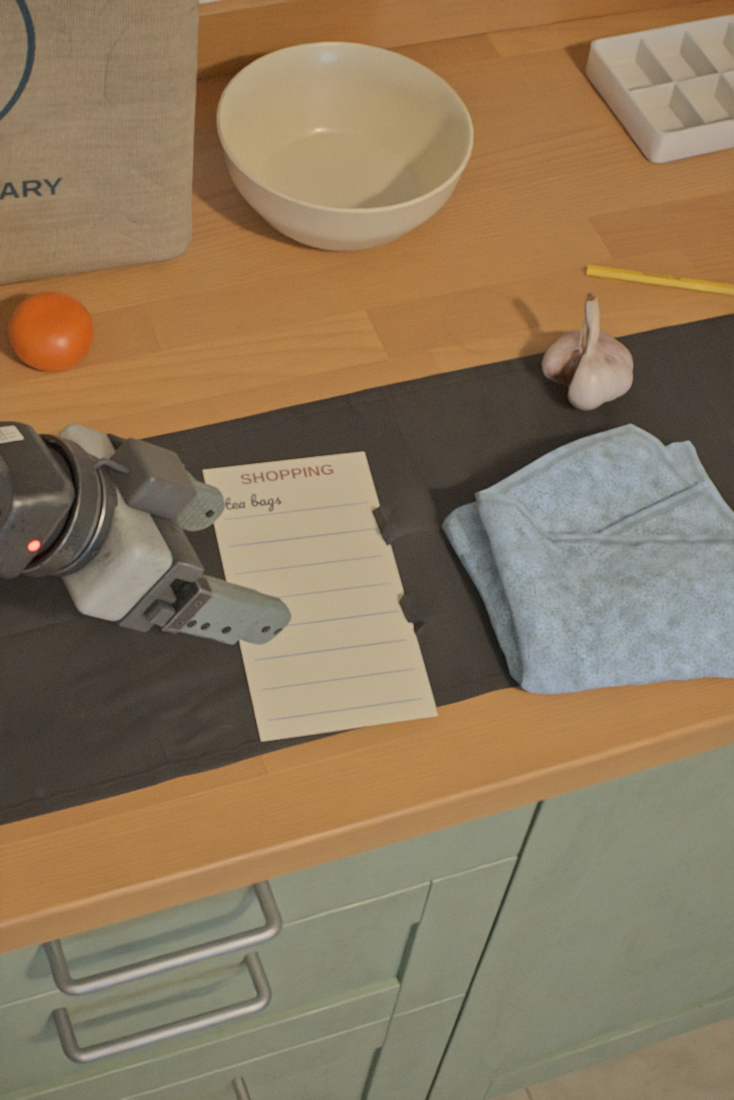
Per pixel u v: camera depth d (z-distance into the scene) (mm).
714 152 1322
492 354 1182
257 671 1022
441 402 1152
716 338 1209
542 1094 1831
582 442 1104
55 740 986
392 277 1214
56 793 966
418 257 1228
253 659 1026
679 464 1120
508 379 1169
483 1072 1584
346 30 1325
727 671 1041
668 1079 1853
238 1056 1323
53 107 1062
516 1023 1499
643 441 1117
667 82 1335
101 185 1119
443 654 1040
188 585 917
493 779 999
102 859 948
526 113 1326
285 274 1207
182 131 1099
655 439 1120
